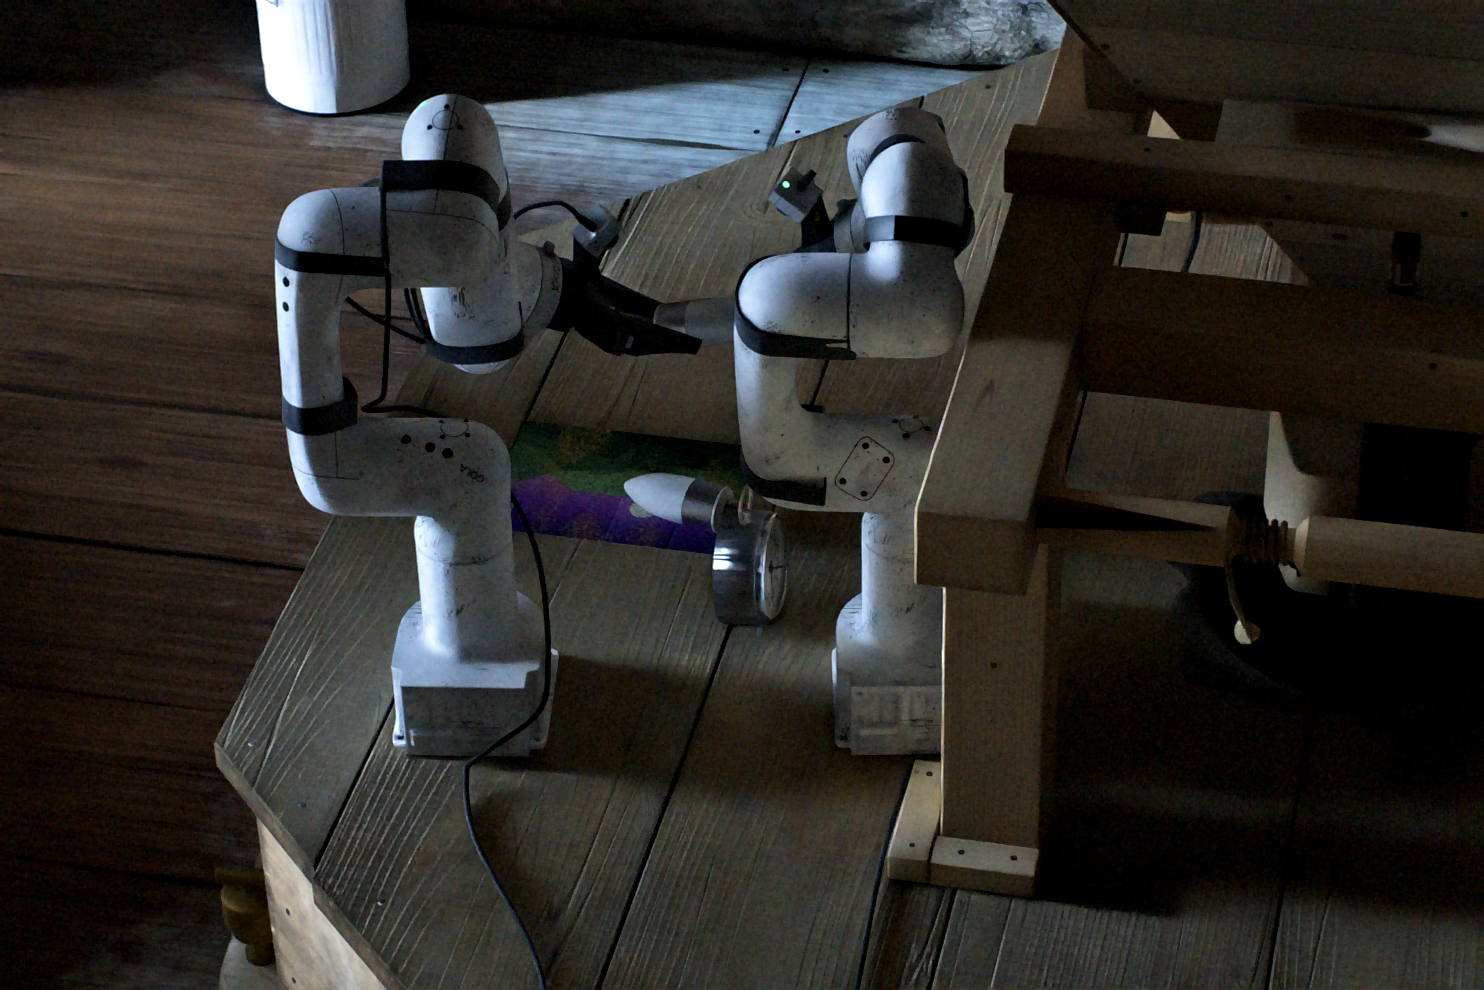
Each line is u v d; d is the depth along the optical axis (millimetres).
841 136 3864
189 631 4196
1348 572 2589
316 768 3064
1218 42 2931
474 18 5390
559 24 5364
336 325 2929
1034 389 2720
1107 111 3040
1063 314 2799
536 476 3388
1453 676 3371
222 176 4995
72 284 4793
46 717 4078
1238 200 2906
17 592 4263
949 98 3922
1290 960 2854
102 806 3954
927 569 2635
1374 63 2917
